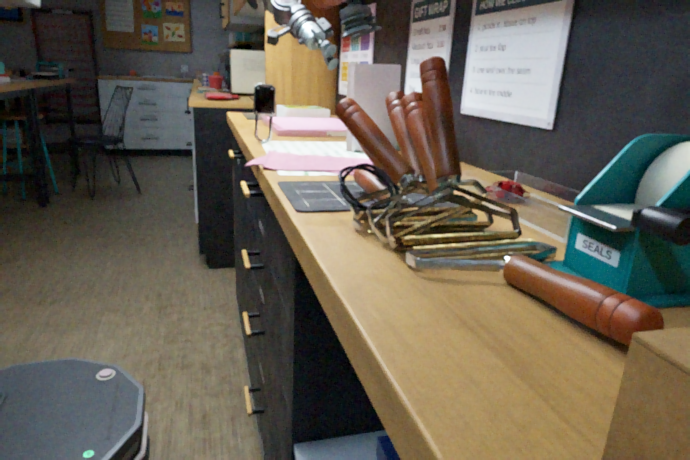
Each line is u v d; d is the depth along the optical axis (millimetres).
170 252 2982
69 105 4650
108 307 2280
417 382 292
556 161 788
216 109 2520
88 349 1941
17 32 5711
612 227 391
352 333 367
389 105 639
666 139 460
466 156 1055
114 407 1233
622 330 317
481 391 287
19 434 1132
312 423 802
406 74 1331
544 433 255
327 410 802
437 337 344
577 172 745
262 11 1239
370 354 328
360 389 807
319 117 1771
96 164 5391
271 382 1036
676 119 587
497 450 242
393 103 634
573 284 362
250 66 3051
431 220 534
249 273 1461
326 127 1430
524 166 867
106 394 1282
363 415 825
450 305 393
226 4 4058
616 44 667
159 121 5905
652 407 196
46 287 2447
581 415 270
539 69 811
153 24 6033
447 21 1101
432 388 287
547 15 787
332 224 587
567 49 755
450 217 561
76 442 1116
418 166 587
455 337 345
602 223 400
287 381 820
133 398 1272
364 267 462
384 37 1491
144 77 5819
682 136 464
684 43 574
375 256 491
